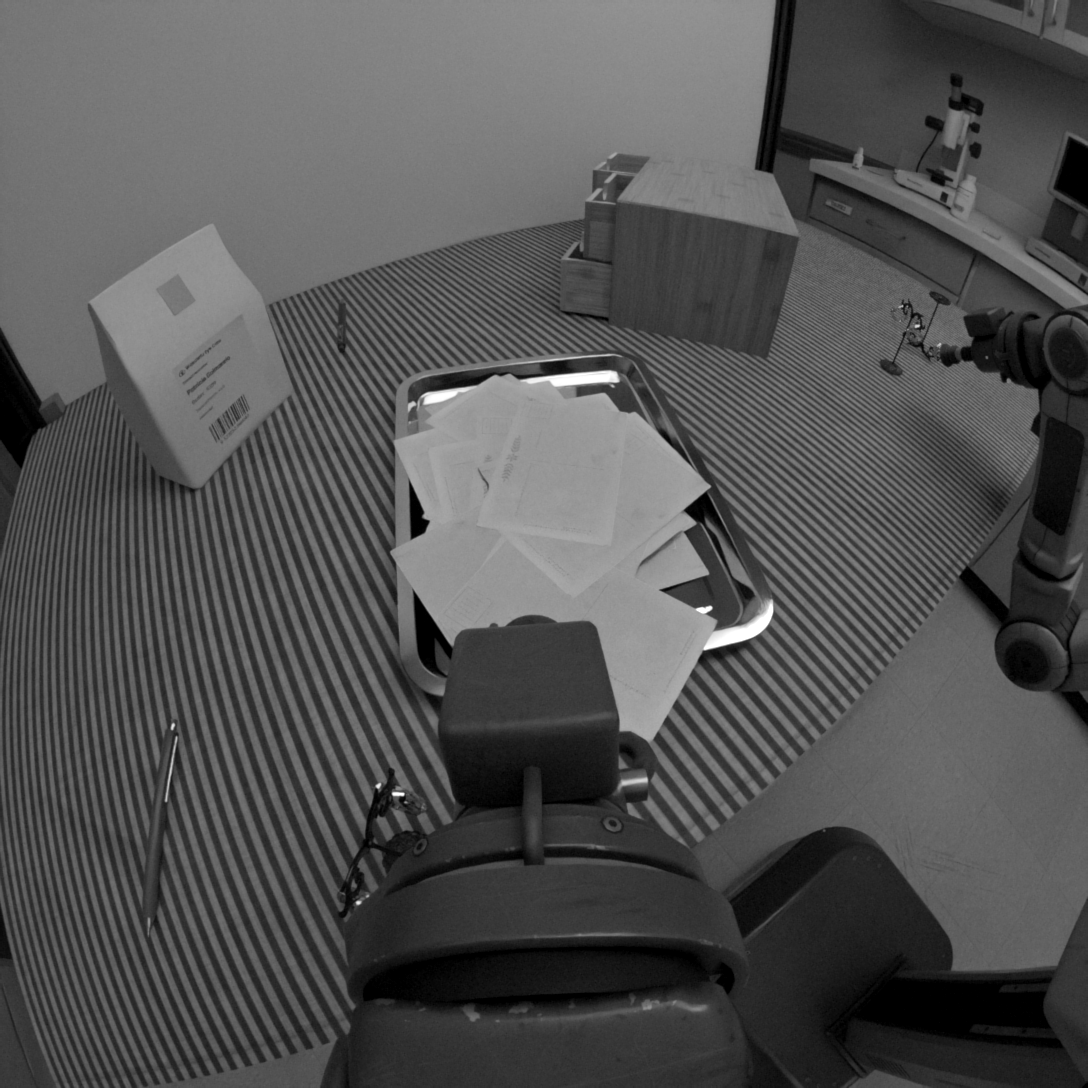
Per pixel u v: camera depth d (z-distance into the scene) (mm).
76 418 494
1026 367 298
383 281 643
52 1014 128
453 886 63
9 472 700
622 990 51
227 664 299
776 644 307
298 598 332
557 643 108
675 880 65
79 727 260
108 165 364
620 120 683
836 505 380
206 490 399
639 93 656
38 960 149
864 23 930
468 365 470
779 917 589
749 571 322
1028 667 367
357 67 452
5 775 225
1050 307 685
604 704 88
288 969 187
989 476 407
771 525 367
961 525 366
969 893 722
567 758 87
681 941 55
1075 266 653
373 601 331
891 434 440
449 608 307
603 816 77
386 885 78
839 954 534
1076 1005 95
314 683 294
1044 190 805
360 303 602
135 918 188
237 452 428
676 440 404
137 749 256
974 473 409
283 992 179
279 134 468
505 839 72
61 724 259
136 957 173
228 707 281
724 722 277
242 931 197
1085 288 653
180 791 244
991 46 646
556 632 112
